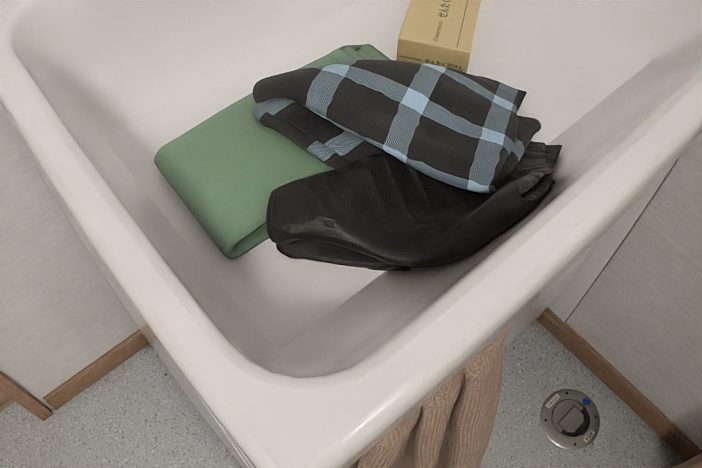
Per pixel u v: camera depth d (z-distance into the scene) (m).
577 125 0.467
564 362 1.113
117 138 0.454
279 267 0.396
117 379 1.079
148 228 0.397
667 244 0.790
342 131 0.413
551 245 0.267
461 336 0.243
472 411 0.482
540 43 0.523
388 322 0.336
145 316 0.249
